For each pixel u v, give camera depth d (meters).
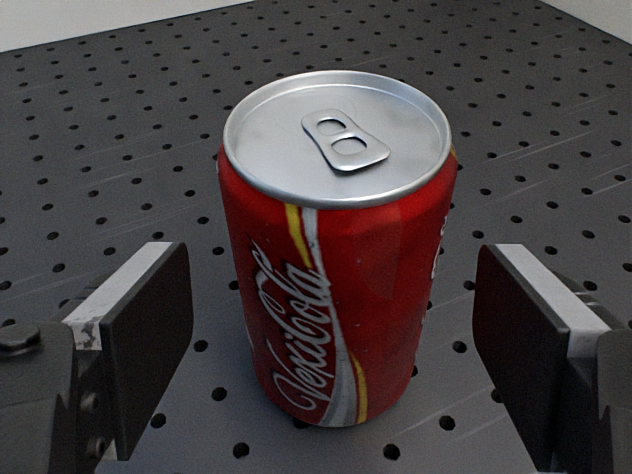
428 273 0.154
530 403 0.076
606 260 0.260
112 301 0.076
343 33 0.445
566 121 0.346
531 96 0.368
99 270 0.263
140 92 0.389
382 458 0.195
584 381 0.063
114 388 0.072
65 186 0.310
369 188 0.128
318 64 0.408
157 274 0.088
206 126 0.351
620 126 0.340
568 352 0.067
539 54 0.411
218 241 0.276
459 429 0.202
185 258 0.104
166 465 0.195
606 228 0.276
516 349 0.081
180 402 0.212
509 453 0.195
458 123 0.347
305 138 0.143
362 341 0.157
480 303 0.102
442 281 0.253
